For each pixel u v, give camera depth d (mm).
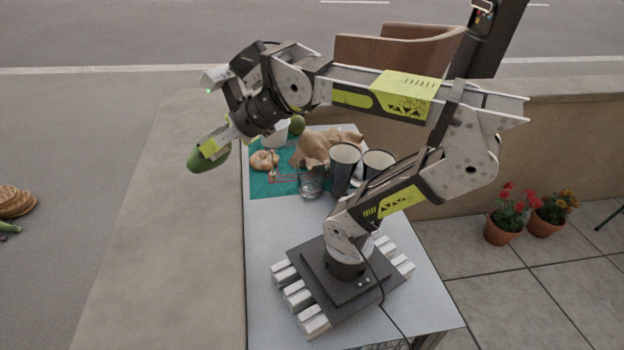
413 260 728
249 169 948
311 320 577
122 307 567
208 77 468
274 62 414
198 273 626
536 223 1764
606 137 1676
